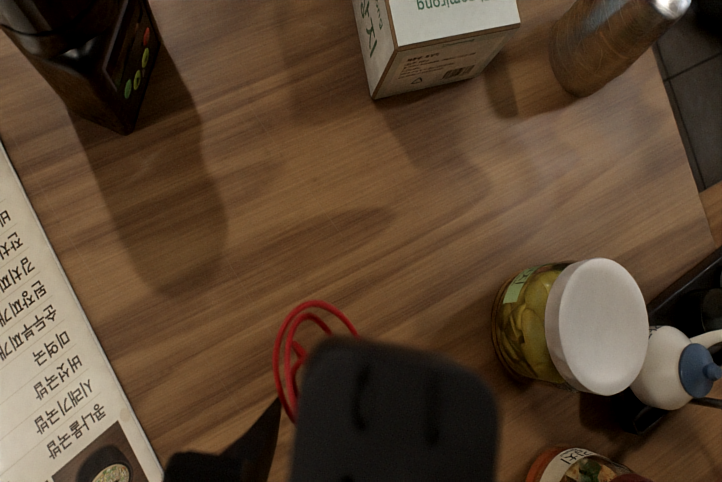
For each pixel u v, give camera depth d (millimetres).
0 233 375
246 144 423
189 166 412
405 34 370
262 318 411
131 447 378
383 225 441
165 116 412
